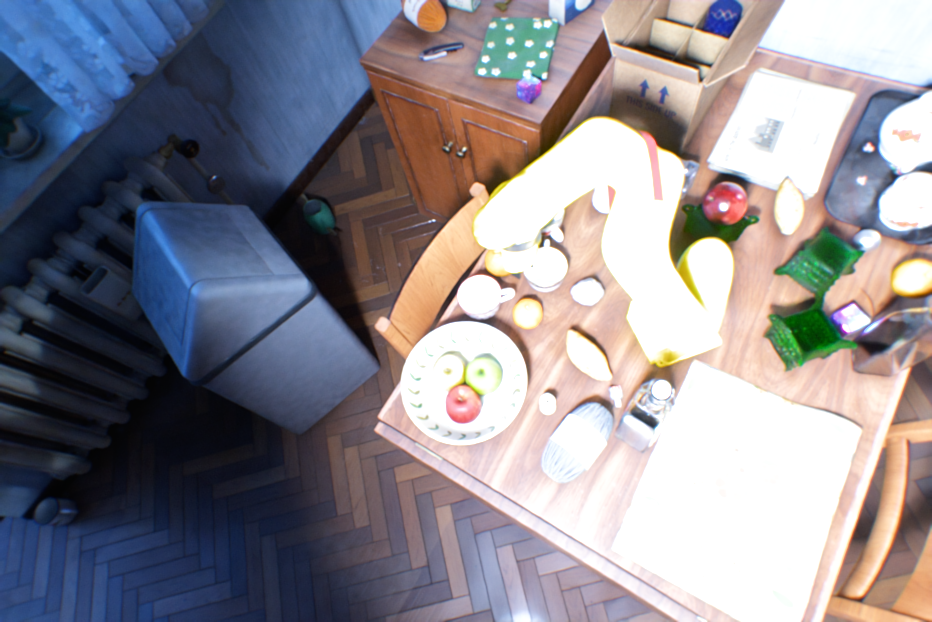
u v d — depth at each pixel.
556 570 1.610
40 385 1.525
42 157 1.337
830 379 0.991
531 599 1.590
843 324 0.990
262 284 1.269
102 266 1.503
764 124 1.205
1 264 1.468
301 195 2.176
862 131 1.181
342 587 1.682
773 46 1.330
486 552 1.659
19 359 1.620
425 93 1.447
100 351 1.652
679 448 0.981
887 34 1.184
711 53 1.175
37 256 1.536
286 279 1.324
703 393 1.012
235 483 1.865
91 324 1.702
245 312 1.275
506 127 1.384
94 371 1.647
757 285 1.082
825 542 0.884
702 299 0.791
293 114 2.114
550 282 1.145
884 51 1.214
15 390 1.473
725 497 0.937
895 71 1.236
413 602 1.634
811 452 0.929
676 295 0.716
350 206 2.260
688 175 1.113
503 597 1.603
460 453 1.041
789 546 0.880
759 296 1.073
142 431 1.997
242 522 1.808
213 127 1.836
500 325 1.132
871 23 1.182
